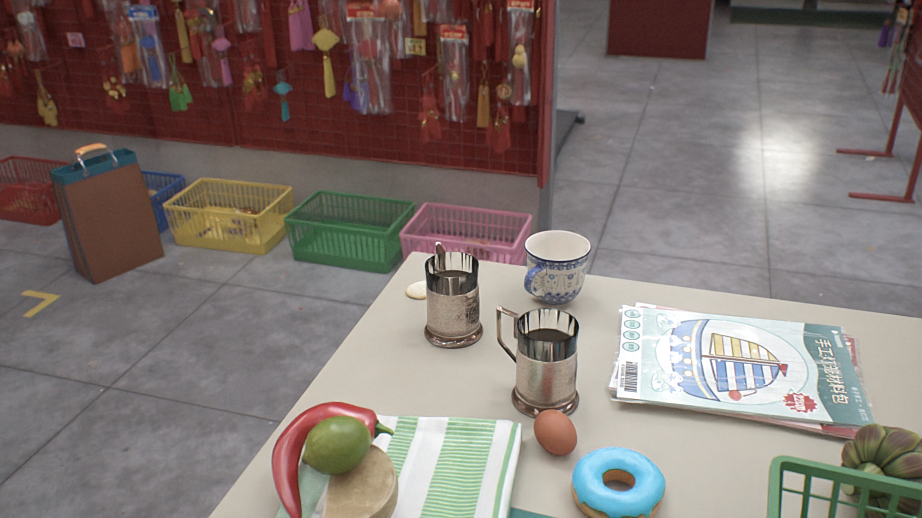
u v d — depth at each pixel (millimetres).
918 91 3237
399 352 1071
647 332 1071
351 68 2784
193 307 2624
